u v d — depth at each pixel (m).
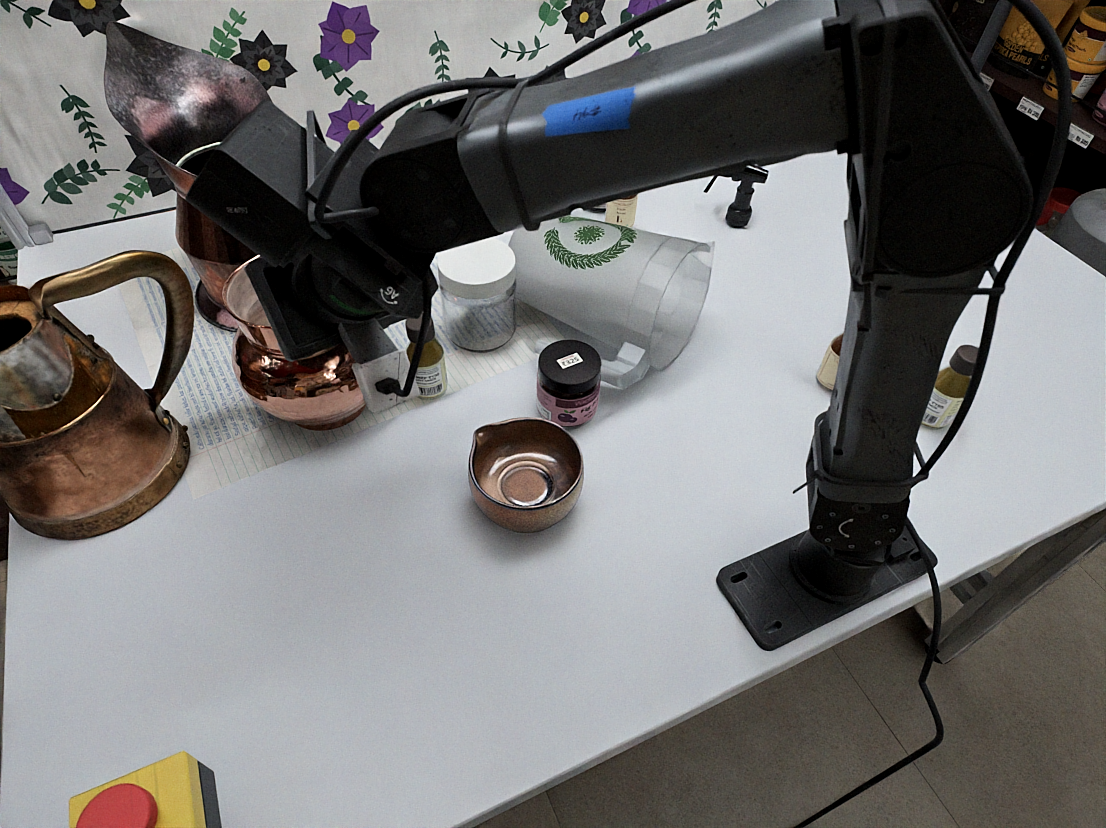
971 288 0.330
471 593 0.579
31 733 0.498
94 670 0.528
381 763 0.494
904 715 1.252
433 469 0.658
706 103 0.292
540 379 0.670
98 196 0.855
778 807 1.150
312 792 0.481
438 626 0.560
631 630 0.563
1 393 0.498
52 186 0.826
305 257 0.404
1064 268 0.894
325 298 0.432
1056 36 0.282
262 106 0.382
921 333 0.361
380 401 0.484
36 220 0.845
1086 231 1.209
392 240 0.384
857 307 0.374
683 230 0.917
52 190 0.829
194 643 0.544
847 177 0.377
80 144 0.807
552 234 0.721
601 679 0.537
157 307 0.786
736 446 0.688
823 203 0.969
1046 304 0.846
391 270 0.390
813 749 1.209
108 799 0.404
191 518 0.615
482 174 0.333
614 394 0.727
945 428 0.713
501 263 0.699
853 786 1.174
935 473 0.676
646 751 1.197
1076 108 1.593
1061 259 0.906
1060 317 0.831
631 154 0.315
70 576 0.576
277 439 0.673
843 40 0.263
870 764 1.197
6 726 0.501
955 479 0.672
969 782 1.184
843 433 0.440
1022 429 0.716
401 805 0.478
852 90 0.276
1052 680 1.302
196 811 0.430
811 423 0.711
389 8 0.843
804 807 1.151
